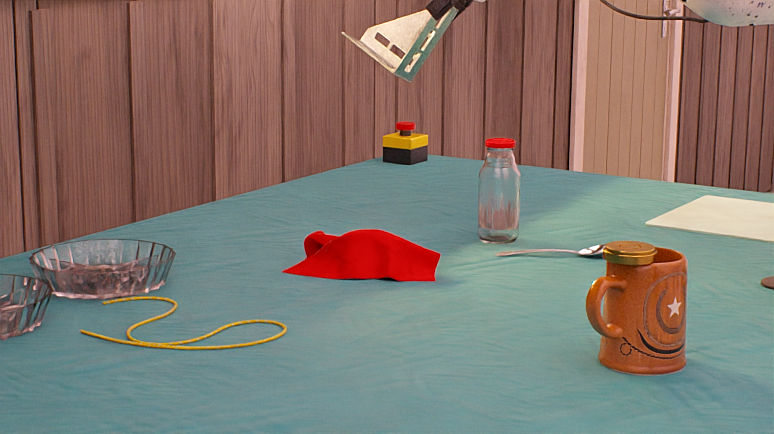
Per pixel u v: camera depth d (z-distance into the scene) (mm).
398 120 3513
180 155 2768
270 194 2528
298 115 3123
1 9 2305
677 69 5352
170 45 2701
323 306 1822
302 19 3093
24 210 2405
